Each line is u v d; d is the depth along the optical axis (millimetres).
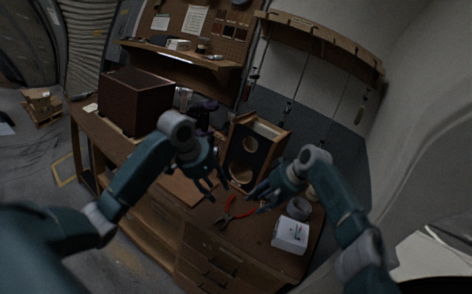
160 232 1110
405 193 319
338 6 760
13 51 2700
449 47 357
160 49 1126
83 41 2092
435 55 377
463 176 257
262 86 1213
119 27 1501
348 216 352
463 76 282
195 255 900
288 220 816
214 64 996
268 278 717
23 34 2700
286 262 704
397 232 348
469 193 262
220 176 639
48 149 1825
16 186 1301
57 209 241
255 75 1084
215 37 1208
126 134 1060
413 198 307
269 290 747
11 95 2574
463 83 258
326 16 845
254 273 744
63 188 1544
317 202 1043
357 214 339
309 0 842
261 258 702
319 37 796
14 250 77
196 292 1097
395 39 675
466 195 265
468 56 304
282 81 1142
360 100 947
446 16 453
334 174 432
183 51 1167
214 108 1109
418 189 296
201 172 549
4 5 2552
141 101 973
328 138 1120
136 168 436
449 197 274
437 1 564
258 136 835
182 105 1399
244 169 1096
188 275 1034
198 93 1456
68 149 2003
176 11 1258
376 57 766
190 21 1242
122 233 1482
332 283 506
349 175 1004
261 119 994
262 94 1231
